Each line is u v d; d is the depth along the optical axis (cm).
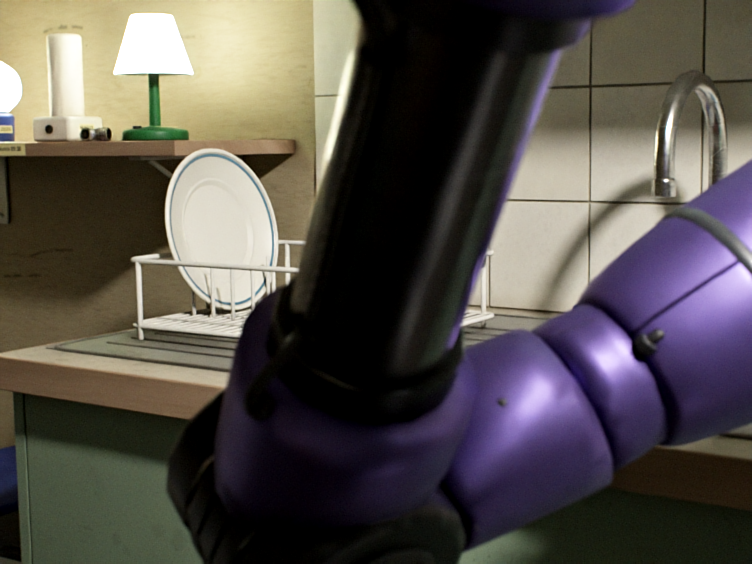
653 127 155.4
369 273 45.9
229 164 158.4
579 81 160.4
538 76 41.4
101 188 214.1
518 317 162.0
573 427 60.5
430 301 46.8
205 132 199.0
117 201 212.2
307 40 185.4
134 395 125.7
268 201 163.3
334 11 181.1
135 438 130.5
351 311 47.3
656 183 126.8
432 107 41.1
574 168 162.2
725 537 94.7
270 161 192.1
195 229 152.9
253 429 51.1
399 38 40.4
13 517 185.2
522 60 40.3
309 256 48.1
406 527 54.0
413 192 43.3
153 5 202.3
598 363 62.3
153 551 130.9
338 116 44.7
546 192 164.9
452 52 39.7
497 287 170.8
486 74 40.2
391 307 46.7
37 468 140.2
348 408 49.5
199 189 154.5
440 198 43.4
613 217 159.9
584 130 160.8
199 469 57.3
